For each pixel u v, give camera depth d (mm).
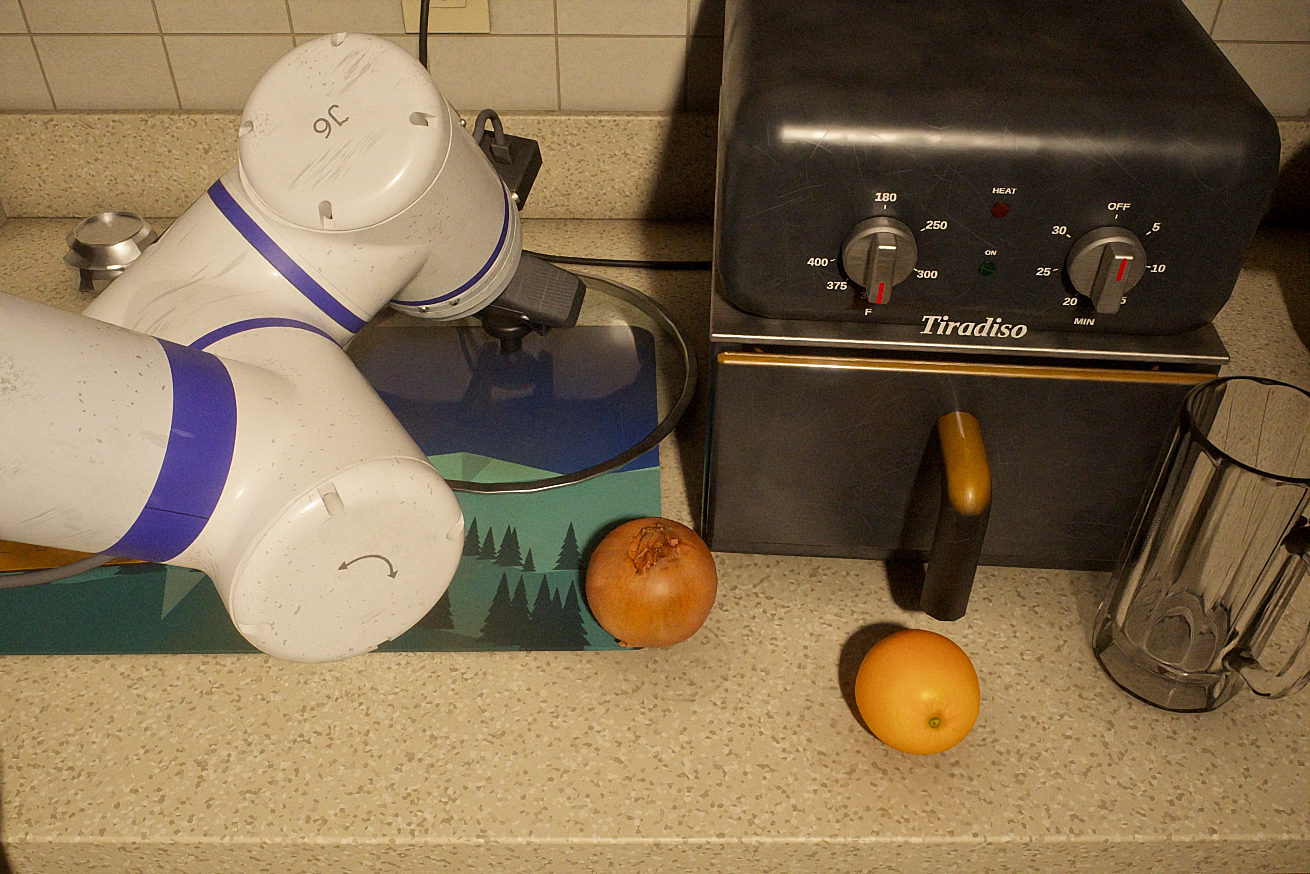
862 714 612
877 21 610
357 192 524
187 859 594
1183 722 641
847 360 609
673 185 1028
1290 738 634
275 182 531
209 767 614
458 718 640
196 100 985
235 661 668
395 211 531
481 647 673
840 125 540
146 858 593
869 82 551
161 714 640
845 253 564
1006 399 613
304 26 944
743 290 600
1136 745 630
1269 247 1026
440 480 469
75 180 1020
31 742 625
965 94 545
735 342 615
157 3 931
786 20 609
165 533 429
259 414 447
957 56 576
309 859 594
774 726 638
